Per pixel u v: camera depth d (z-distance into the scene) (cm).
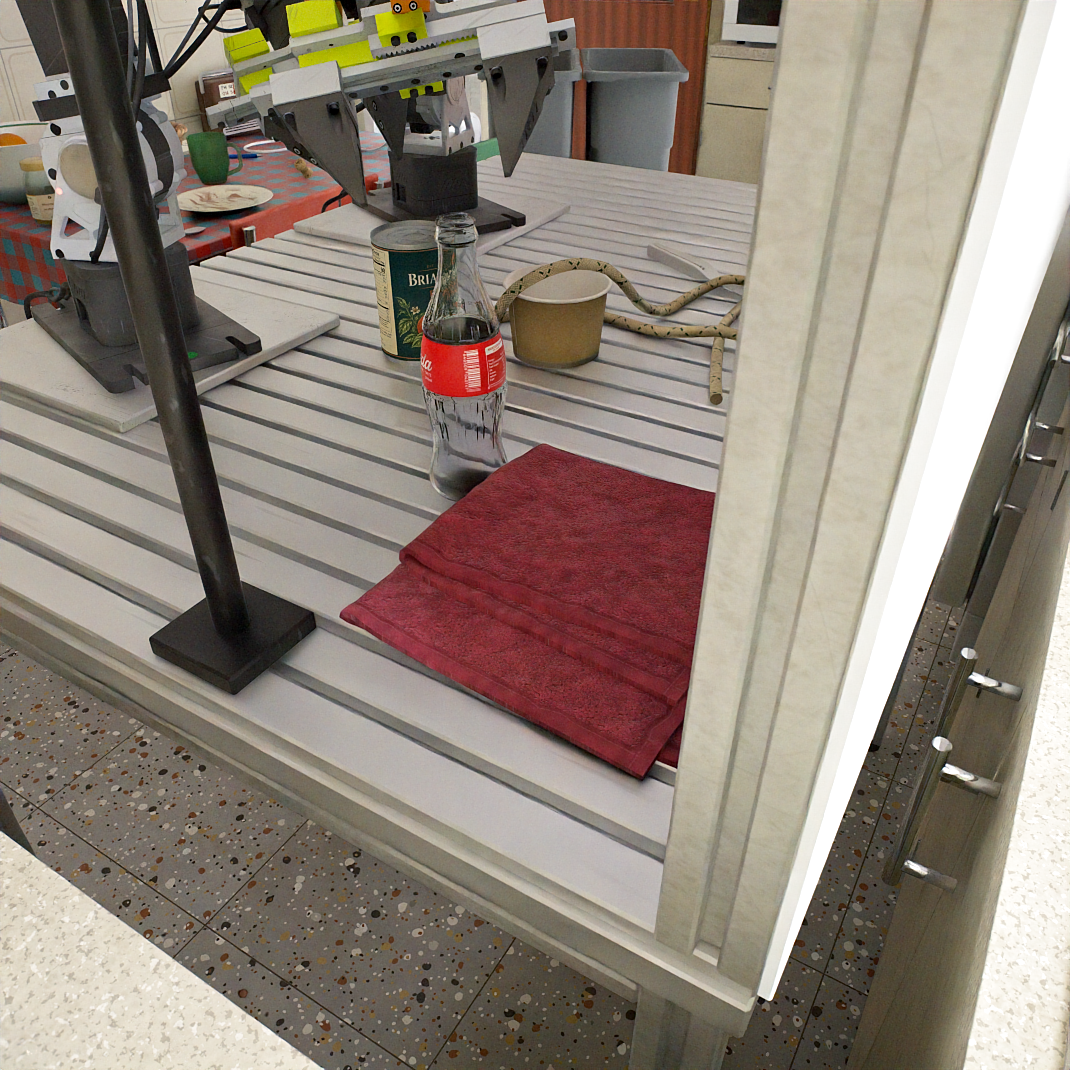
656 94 237.5
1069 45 18.4
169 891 135.8
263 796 150.6
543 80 54.0
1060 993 32.7
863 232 18.1
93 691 53.0
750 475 21.3
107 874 138.2
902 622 31.0
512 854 36.4
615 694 42.7
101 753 158.1
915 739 160.8
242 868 139.2
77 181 66.9
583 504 54.7
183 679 44.6
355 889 136.3
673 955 33.8
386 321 73.6
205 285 88.1
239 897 135.1
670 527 52.7
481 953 127.9
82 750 158.6
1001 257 18.9
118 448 63.7
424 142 101.8
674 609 46.6
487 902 40.9
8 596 51.0
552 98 238.9
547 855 36.4
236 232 145.3
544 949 40.0
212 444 64.1
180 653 44.5
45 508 57.3
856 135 17.3
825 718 23.7
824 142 16.8
